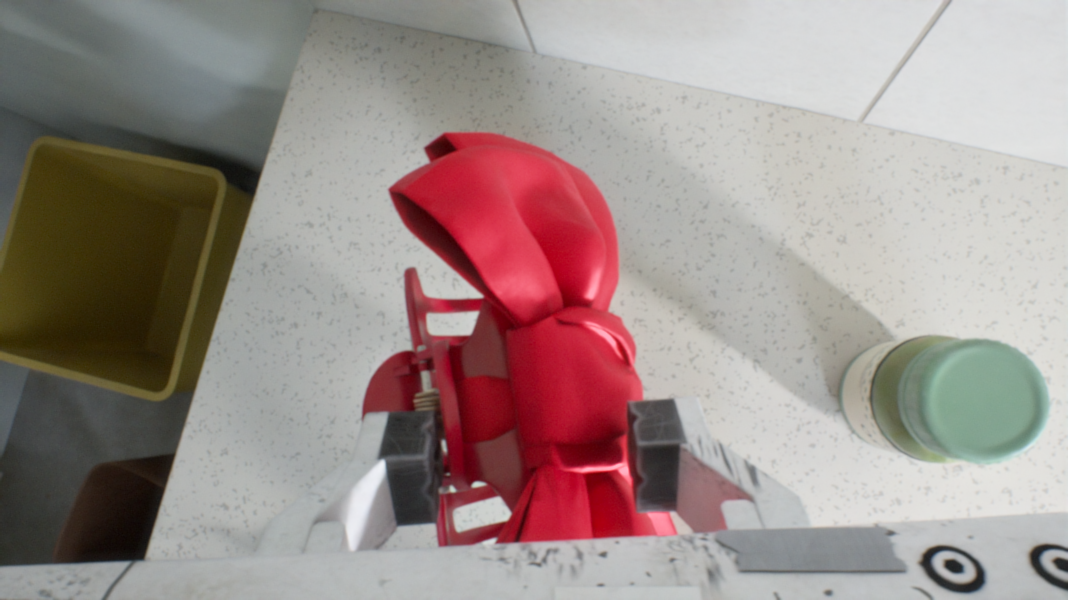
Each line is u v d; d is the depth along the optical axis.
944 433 0.226
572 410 0.160
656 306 0.342
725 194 0.343
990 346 0.226
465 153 0.163
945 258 0.325
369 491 0.143
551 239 0.173
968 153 0.328
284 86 0.587
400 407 0.178
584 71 0.359
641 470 0.149
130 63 0.654
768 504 0.129
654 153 0.349
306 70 0.381
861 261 0.330
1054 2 0.215
